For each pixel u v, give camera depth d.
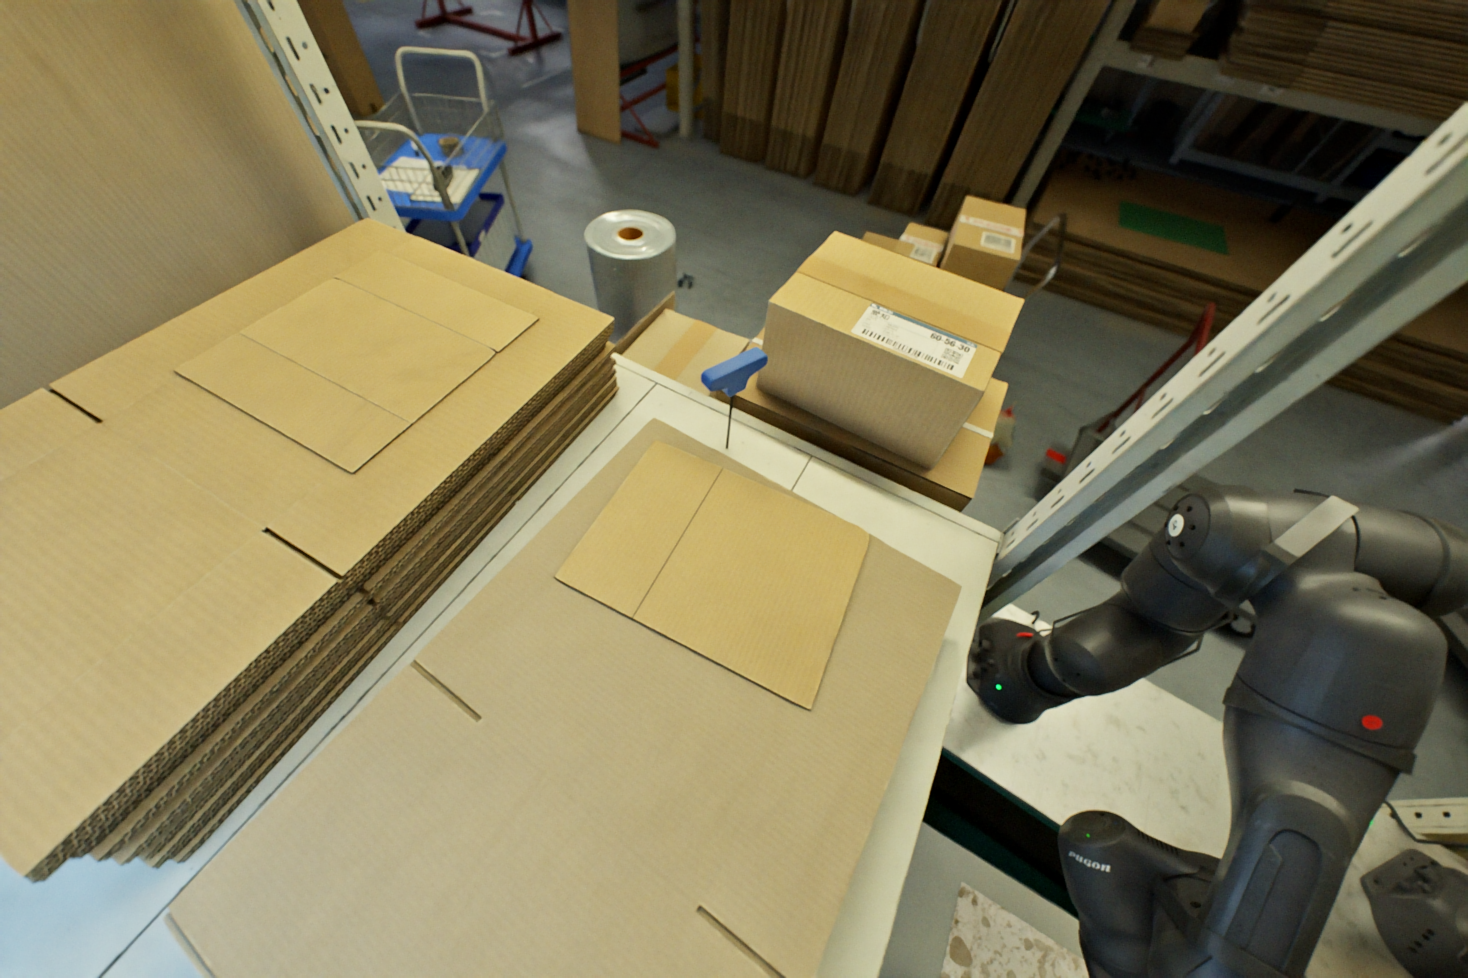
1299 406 2.783
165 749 0.383
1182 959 0.452
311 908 0.383
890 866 0.465
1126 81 4.716
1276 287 0.360
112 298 0.716
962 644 0.588
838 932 0.437
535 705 0.472
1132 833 0.559
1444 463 2.593
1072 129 4.879
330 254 0.740
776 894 0.402
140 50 0.639
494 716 0.465
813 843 0.422
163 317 0.773
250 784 0.468
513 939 0.379
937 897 0.850
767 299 3.087
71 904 0.422
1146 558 0.669
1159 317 3.086
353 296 0.684
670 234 1.207
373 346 0.631
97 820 0.360
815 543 0.582
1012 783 0.954
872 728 0.475
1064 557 0.589
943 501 0.742
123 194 0.681
